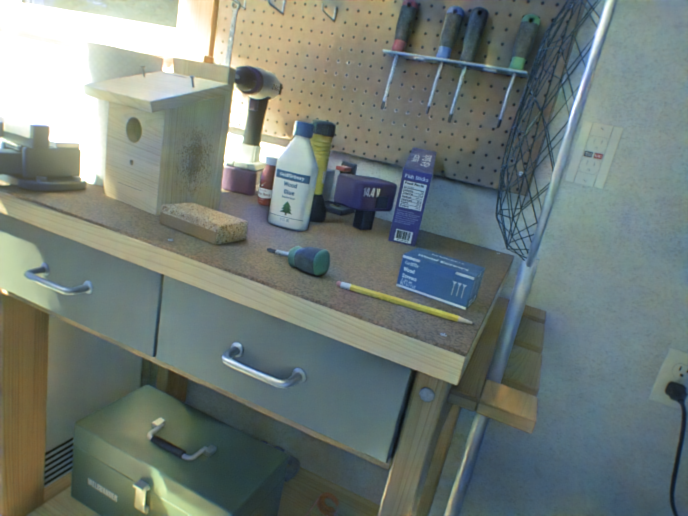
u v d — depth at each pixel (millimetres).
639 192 900
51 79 1424
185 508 921
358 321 524
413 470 572
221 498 902
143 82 753
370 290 584
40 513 1013
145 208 750
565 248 967
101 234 651
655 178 886
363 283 627
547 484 1071
